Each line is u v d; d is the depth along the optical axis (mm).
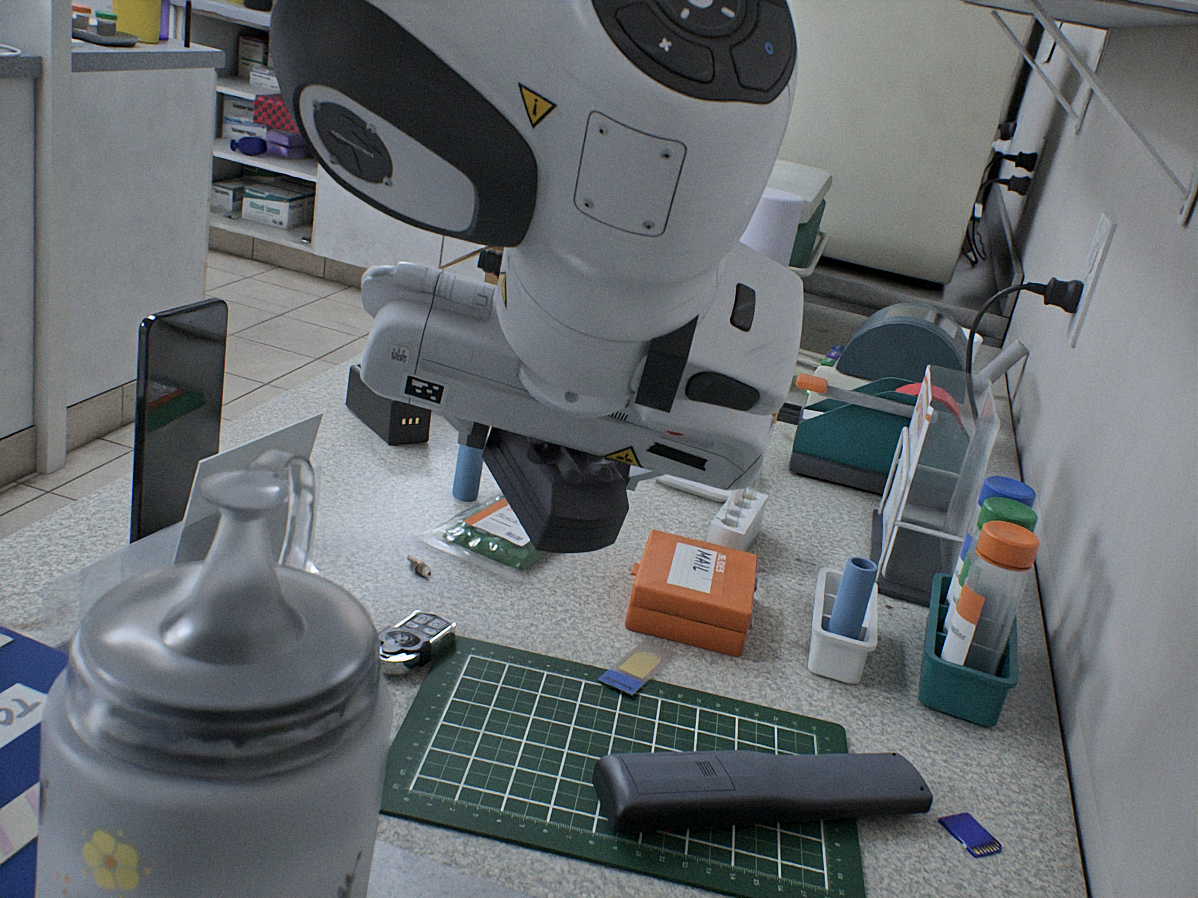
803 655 869
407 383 572
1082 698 828
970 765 782
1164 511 752
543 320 465
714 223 402
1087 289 1230
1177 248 911
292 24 397
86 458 2860
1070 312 1260
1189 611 653
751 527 996
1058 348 1342
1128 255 1093
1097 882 690
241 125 4700
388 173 414
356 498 967
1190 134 979
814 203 1520
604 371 480
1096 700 792
